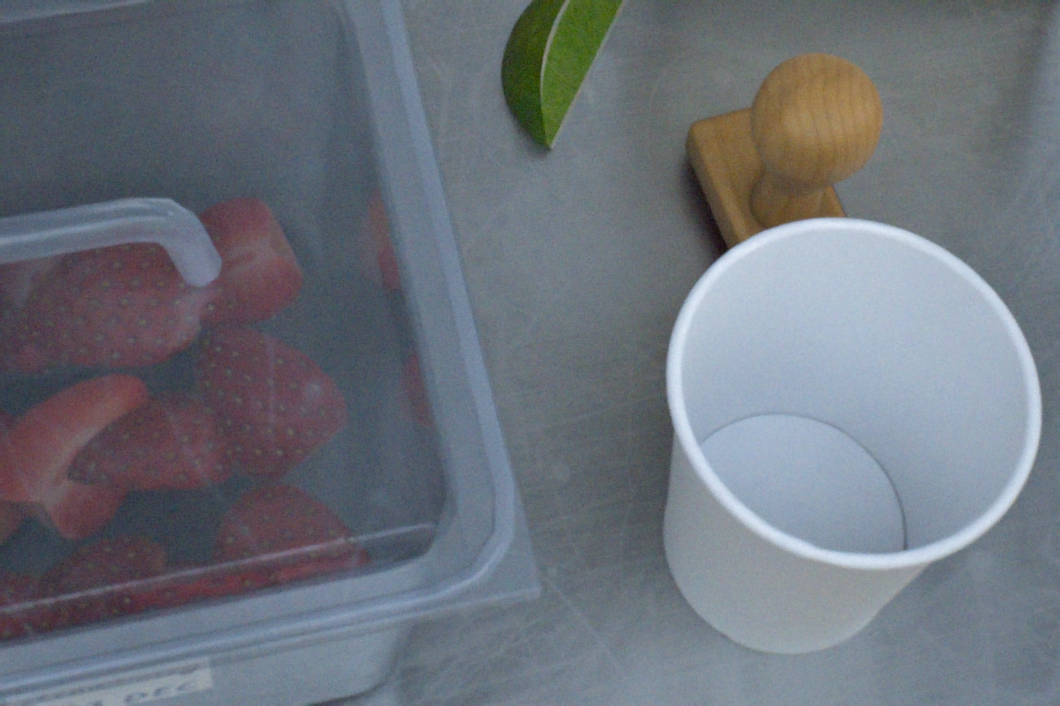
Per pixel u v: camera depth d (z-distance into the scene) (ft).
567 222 1.995
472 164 2.014
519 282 1.958
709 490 1.561
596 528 1.848
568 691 1.775
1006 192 2.063
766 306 1.746
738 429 1.879
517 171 2.016
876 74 2.115
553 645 1.793
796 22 2.136
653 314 1.957
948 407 1.756
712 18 2.127
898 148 2.075
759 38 2.121
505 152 2.025
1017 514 1.898
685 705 1.780
